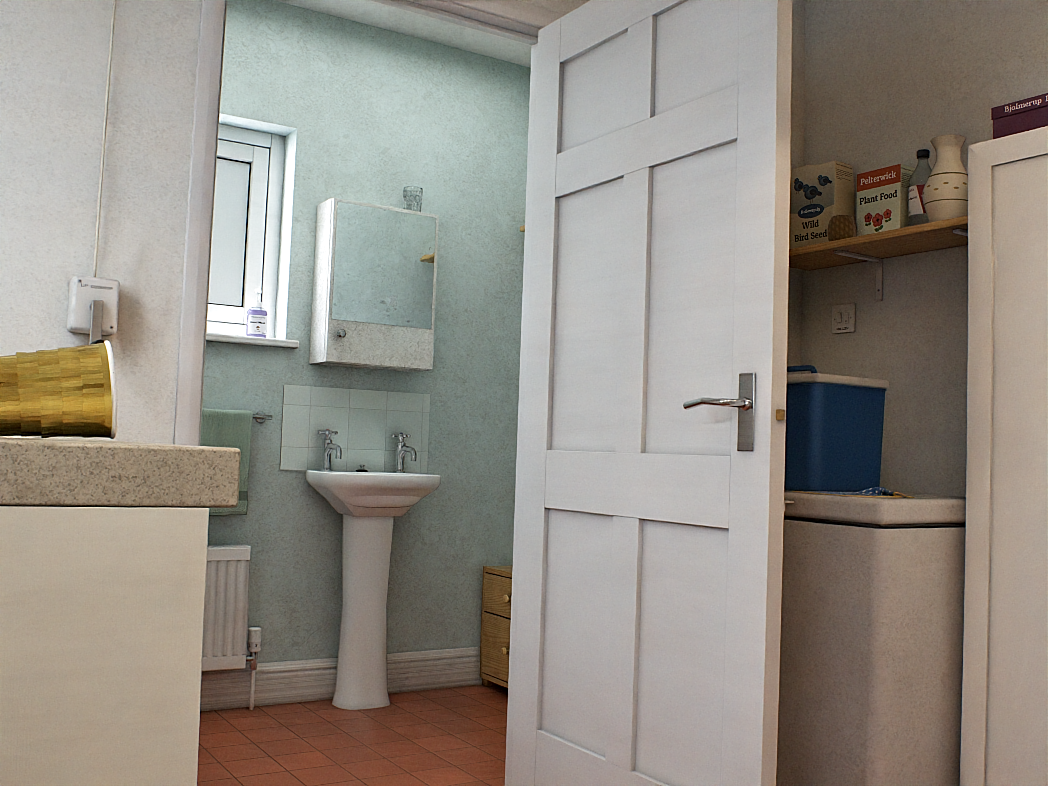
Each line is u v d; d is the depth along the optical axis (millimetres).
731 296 2059
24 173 2043
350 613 3632
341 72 3839
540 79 2689
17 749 617
